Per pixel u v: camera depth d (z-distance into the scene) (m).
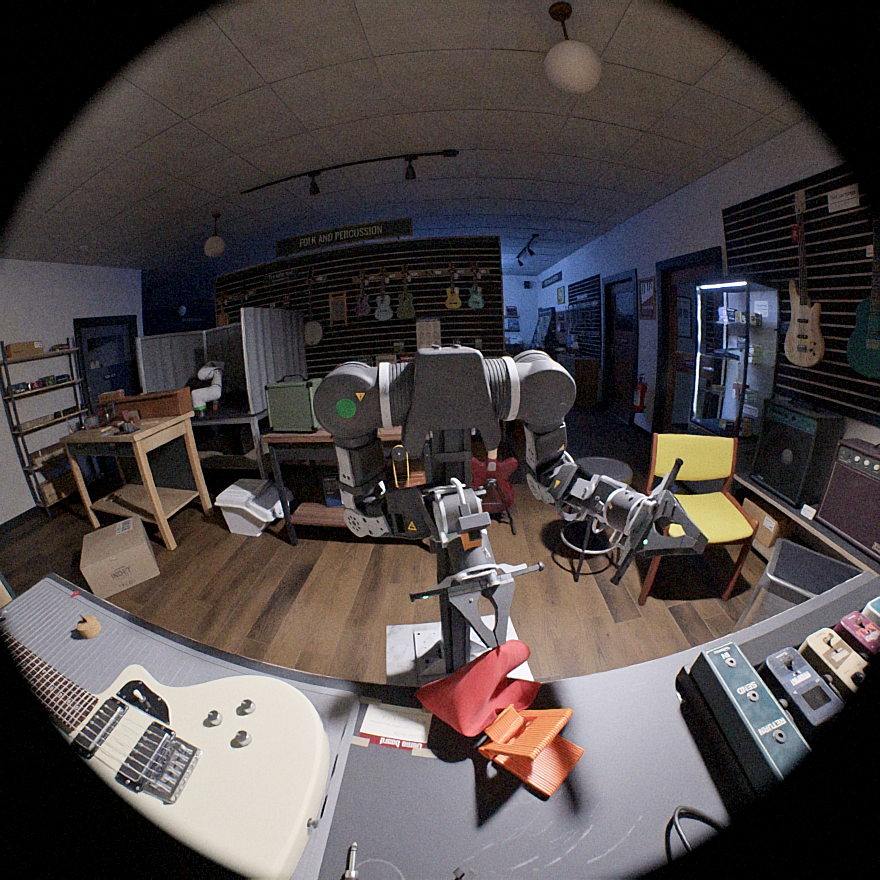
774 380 1.605
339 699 0.365
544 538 2.070
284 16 0.630
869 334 0.762
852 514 0.798
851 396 0.975
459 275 3.461
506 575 0.412
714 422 2.213
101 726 0.179
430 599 1.605
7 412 1.582
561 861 0.143
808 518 1.073
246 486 2.216
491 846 0.169
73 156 0.867
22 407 1.778
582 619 1.364
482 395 0.497
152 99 0.804
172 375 2.963
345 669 1.152
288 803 0.181
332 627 1.390
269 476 3.159
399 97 1.405
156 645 0.379
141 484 2.333
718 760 0.191
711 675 0.266
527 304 9.395
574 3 0.616
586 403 5.503
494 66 1.113
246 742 0.236
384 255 3.407
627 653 1.108
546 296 8.336
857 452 0.798
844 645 0.202
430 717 0.347
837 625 0.242
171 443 2.180
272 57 0.851
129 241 2.378
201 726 0.242
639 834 0.149
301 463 3.497
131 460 2.266
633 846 0.139
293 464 3.471
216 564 1.757
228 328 3.475
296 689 0.337
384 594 1.642
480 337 3.636
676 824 0.138
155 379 2.696
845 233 0.804
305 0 0.577
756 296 1.661
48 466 2.112
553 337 7.787
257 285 3.522
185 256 3.585
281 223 3.459
